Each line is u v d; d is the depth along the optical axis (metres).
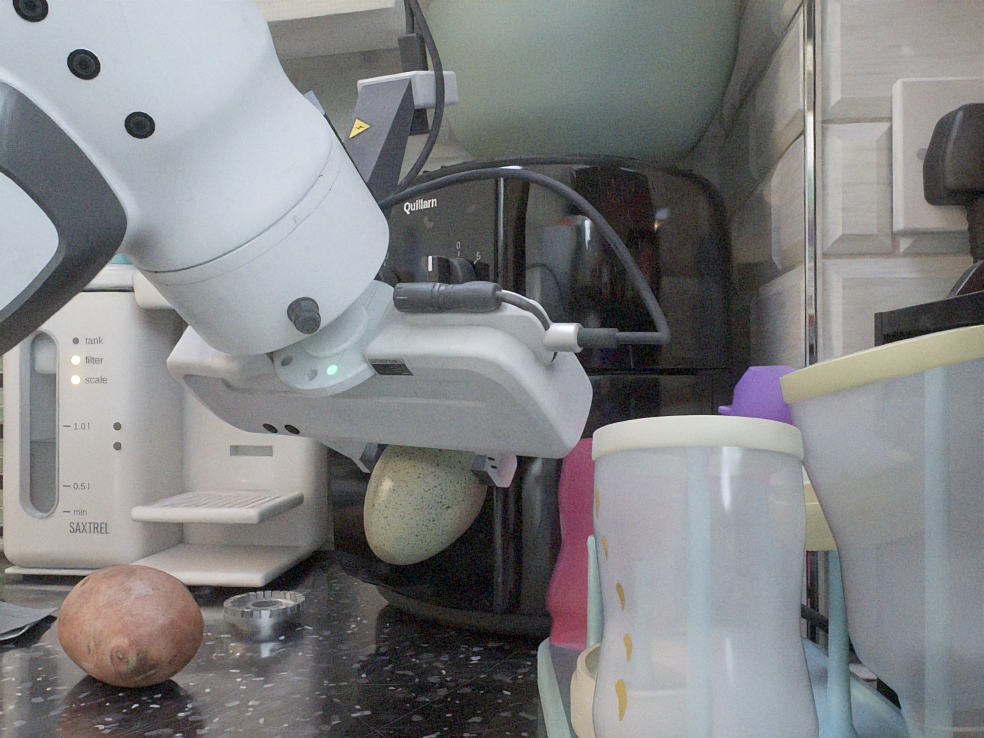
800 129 0.507
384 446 0.451
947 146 0.440
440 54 0.589
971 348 0.248
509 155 0.545
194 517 0.639
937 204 0.460
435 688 0.451
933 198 0.456
